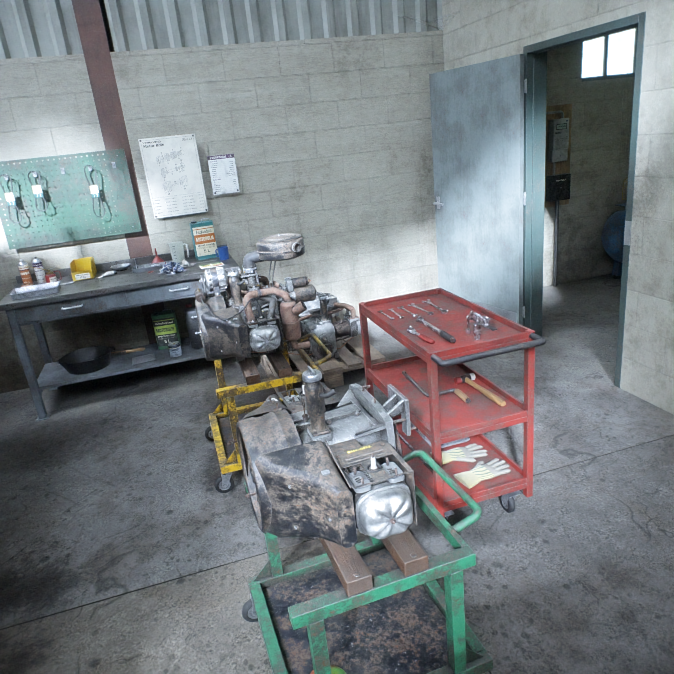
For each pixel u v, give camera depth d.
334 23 4.540
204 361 4.819
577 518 2.500
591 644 1.907
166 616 2.213
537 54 3.850
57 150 4.226
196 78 4.358
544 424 3.279
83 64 4.116
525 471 2.435
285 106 4.606
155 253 4.478
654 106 2.960
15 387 4.629
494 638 1.968
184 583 2.372
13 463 3.490
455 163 4.597
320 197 4.907
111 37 4.334
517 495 2.494
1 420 4.109
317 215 4.945
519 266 4.292
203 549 2.561
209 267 4.173
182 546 2.595
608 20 3.135
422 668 1.733
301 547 2.506
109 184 4.332
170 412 3.944
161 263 4.419
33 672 2.032
